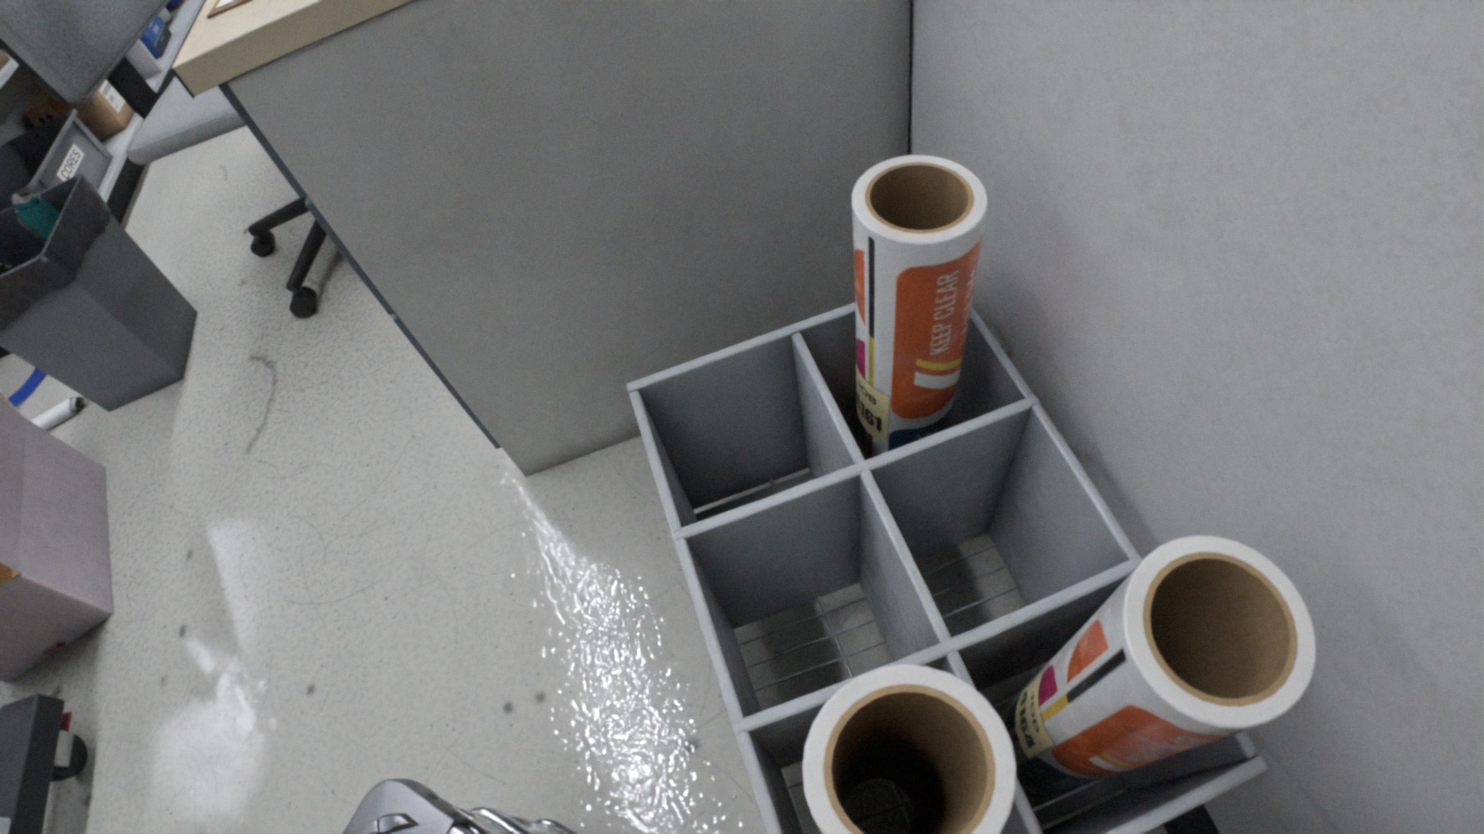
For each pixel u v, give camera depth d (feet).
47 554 3.373
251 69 1.748
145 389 4.558
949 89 2.240
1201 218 1.376
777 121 2.453
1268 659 1.118
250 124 1.930
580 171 2.378
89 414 4.636
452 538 3.537
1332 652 1.356
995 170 2.162
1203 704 1.039
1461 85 0.795
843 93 2.435
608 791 2.759
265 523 3.793
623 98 2.213
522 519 3.530
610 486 3.550
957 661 1.815
